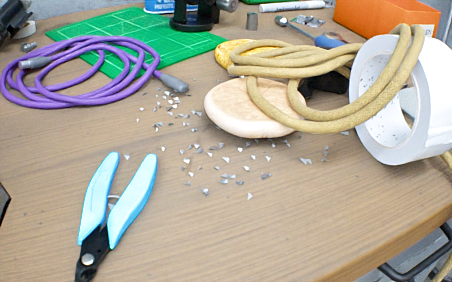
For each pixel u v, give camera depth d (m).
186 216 0.241
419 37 0.233
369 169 0.290
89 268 0.193
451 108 0.236
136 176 0.254
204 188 0.264
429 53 0.240
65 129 0.311
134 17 0.557
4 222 0.218
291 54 0.372
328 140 0.320
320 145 0.314
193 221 0.238
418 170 0.292
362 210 0.253
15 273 0.187
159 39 0.480
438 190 0.272
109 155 0.276
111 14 0.571
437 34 1.136
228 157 0.294
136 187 0.245
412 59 0.225
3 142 0.289
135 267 0.205
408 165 0.297
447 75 0.235
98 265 0.203
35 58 0.394
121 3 0.640
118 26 0.521
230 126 0.289
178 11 0.496
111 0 0.627
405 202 0.260
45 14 0.580
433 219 0.260
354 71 0.316
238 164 0.287
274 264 0.213
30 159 0.274
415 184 0.277
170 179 0.269
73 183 0.257
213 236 0.229
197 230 0.232
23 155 0.277
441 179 0.283
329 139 0.322
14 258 0.196
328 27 0.581
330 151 0.307
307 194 0.264
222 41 0.483
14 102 0.338
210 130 0.322
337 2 0.588
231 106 0.305
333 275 0.214
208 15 0.536
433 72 0.232
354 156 0.304
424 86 0.233
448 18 0.987
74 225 0.225
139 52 0.422
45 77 0.390
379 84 0.234
